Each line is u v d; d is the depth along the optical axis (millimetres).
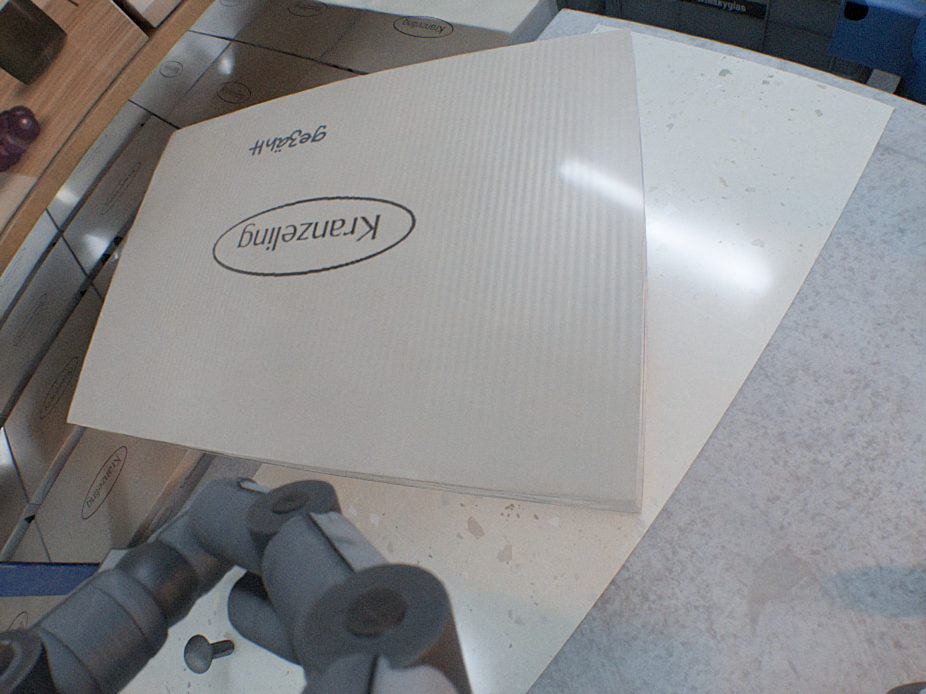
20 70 228
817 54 841
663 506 316
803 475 292
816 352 312
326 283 181
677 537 307
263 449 166
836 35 417
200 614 410
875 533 266
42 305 695
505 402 142
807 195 347
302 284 185
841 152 348
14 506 562
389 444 150
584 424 132
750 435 311
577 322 142
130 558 87
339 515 77
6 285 782
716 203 371
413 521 372
